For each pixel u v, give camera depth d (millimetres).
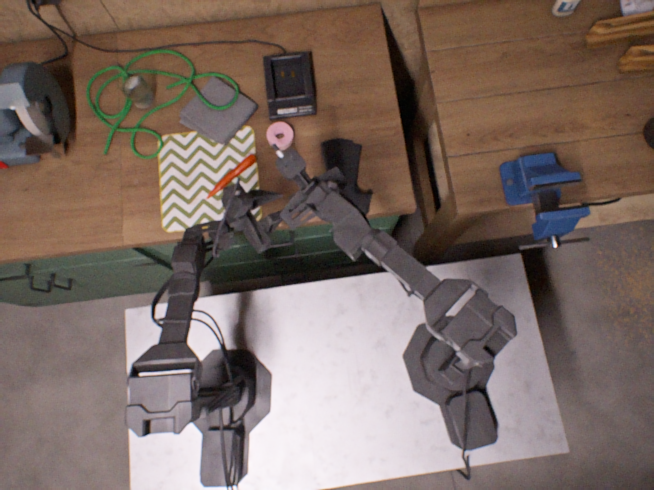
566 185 1103
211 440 1022
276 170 1229
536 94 1292
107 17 1279
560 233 1120
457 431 1027
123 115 1256
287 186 1218
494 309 704
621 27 1265
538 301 2058
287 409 1087
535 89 1296
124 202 1210
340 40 1319
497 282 1154
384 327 1130
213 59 1307
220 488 1049
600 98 1287
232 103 1253
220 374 1027
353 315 1137
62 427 1948
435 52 1324
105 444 1931
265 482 1052
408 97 1875
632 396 1964
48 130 1139
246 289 2077
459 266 1164
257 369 1100
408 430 1075
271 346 1121
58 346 2024
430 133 1962
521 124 1271
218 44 1318
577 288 2070
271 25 1332
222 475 1006
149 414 661
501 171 1225
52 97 1148
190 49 1315
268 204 1207
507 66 1312
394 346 1119
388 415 1083
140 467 1061
